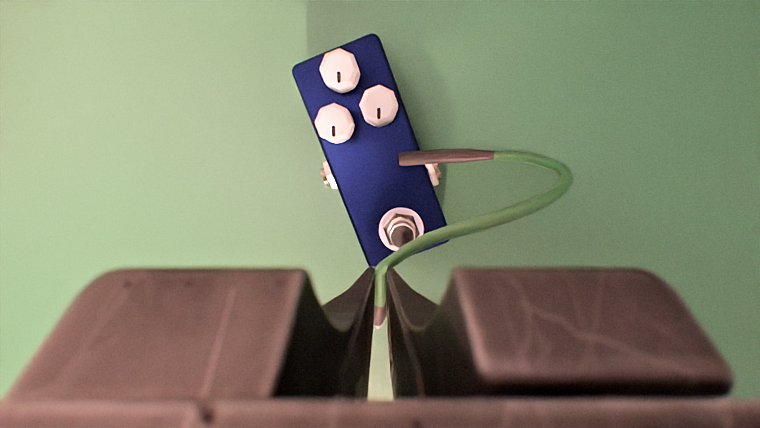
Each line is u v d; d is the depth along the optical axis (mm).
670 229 219
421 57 207
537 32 204
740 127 210
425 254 224
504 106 210
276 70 209
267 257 226
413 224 176
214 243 225
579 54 205
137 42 208
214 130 215
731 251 220
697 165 213
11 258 228
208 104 213
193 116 214
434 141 214
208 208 222
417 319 76
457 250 223
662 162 213
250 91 211
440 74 208
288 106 212
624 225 219
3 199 223
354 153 179
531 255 223
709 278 223
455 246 223
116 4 206
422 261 224
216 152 217
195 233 224
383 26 205
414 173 180
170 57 209
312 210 221
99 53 210
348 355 61
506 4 202
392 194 182
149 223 224
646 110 209
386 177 181
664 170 214
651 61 205
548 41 205
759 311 225
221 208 222
